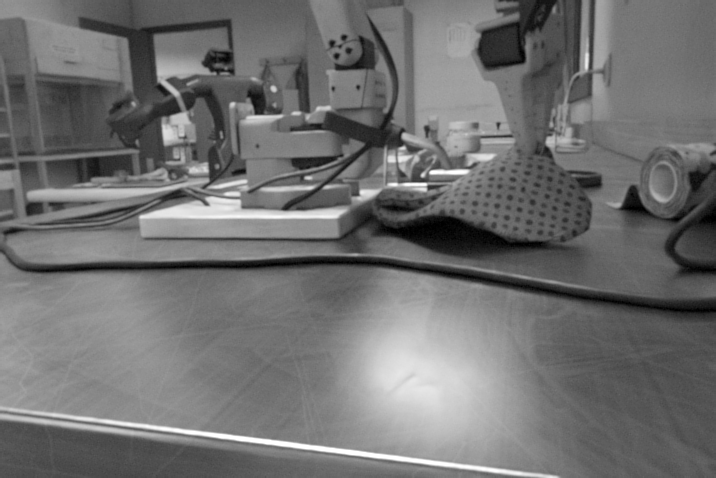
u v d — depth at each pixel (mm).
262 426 156
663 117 943
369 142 443
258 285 298
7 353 216
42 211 4496
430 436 148
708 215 443
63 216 588
